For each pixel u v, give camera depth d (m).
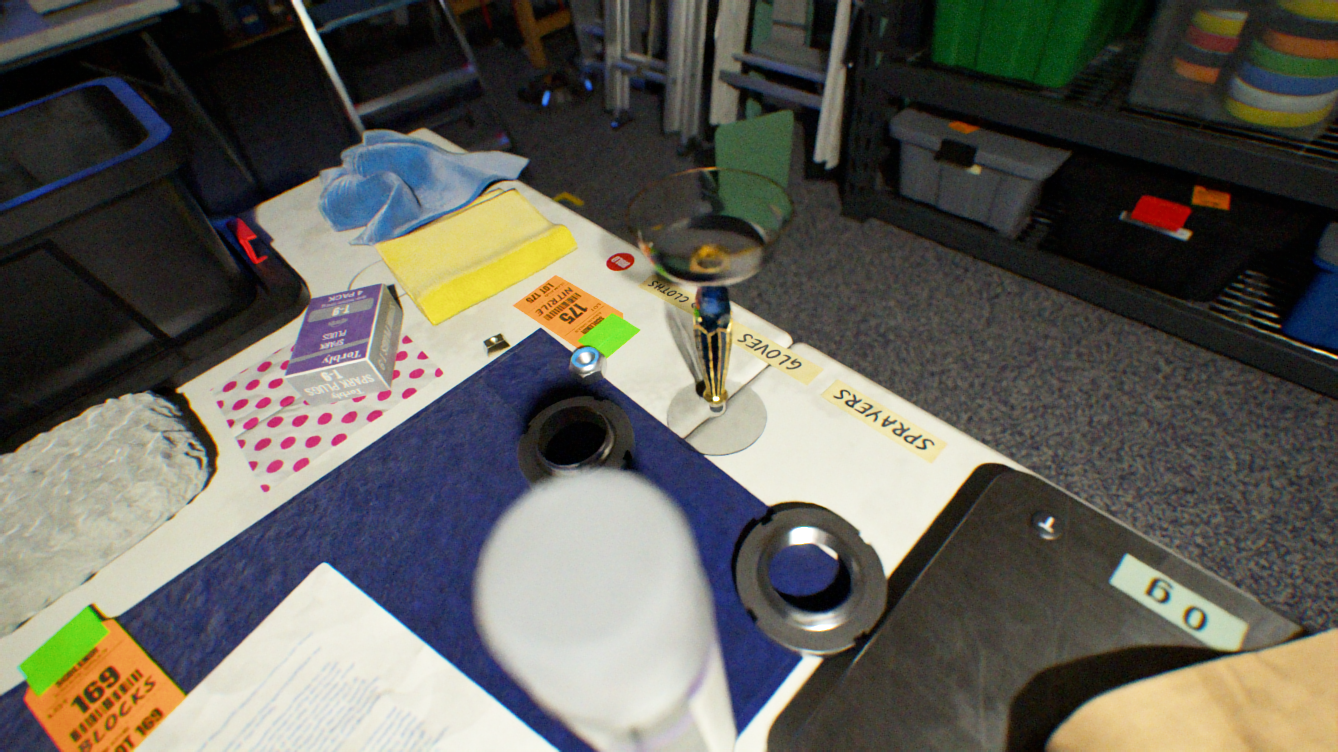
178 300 0.595
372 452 0.507
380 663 0.387
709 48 2.706
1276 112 1.089
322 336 0.552
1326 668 0.303
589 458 0.447
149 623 0.427
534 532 0.169
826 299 1.629
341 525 0.462
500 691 0.367
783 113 1.419
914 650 0.336
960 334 1.485
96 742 0.375
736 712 0.344
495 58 3.170
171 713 0.381
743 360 0.530
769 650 0.364
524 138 2.502
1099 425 1.268
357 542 0.450
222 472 0.518
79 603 0.450
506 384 0.540
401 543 0.445
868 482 0.435
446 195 0.776
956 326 1.505
